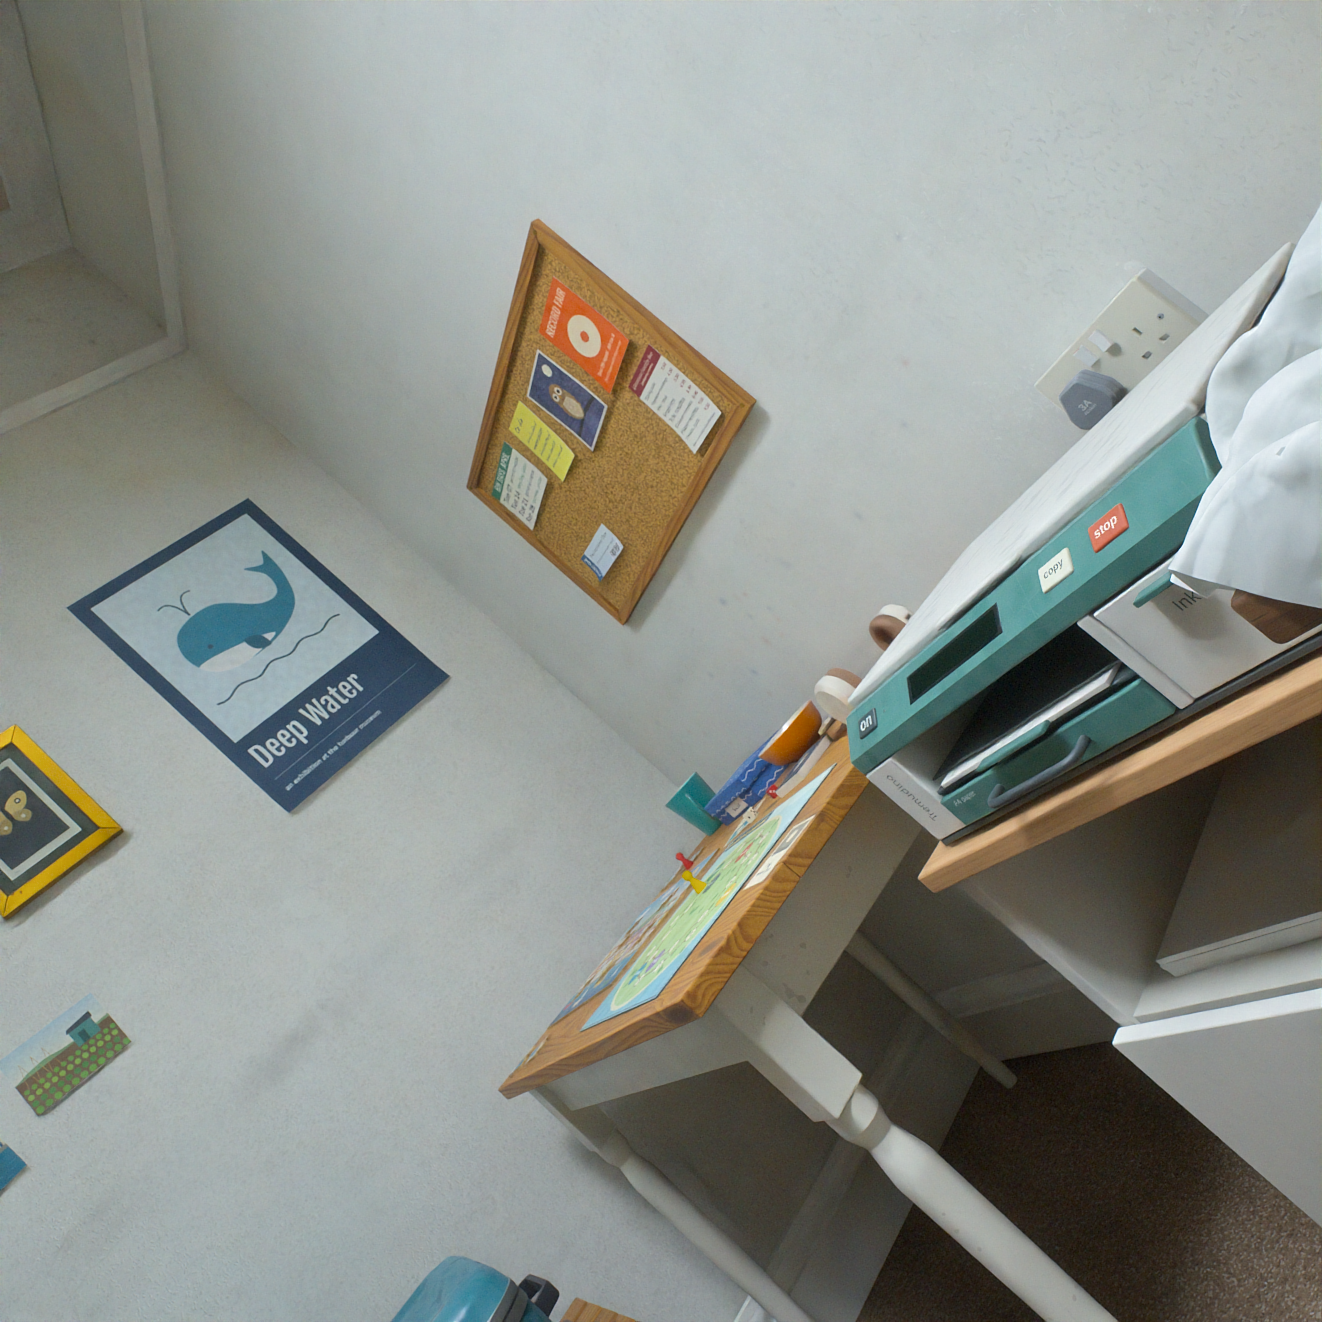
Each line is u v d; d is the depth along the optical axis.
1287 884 0.776
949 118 0.924
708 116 1.072
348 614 1.975
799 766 1.262
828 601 1.419
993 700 0.867
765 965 0.888
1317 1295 0.984
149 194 1.834
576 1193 1.596
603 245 1.272
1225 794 0.968
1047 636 0.657
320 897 1.694
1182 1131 1.316
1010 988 1.701
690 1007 0.806
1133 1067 1.508
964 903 1.664
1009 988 1.703
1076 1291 0.823
